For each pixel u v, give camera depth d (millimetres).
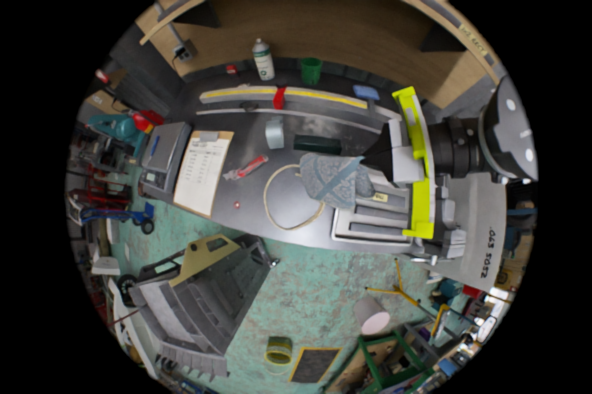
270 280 1198
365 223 386
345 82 463
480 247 266
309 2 164
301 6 182
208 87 475
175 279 269
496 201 213
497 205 204
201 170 412
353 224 362
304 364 975
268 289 1183
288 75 469
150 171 367
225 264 587
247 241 1132
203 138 425
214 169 412
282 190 405
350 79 466
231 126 436
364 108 400
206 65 426
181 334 248
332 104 424
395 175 120
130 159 549
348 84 461
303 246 1245
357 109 416
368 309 941
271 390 779
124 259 1129
